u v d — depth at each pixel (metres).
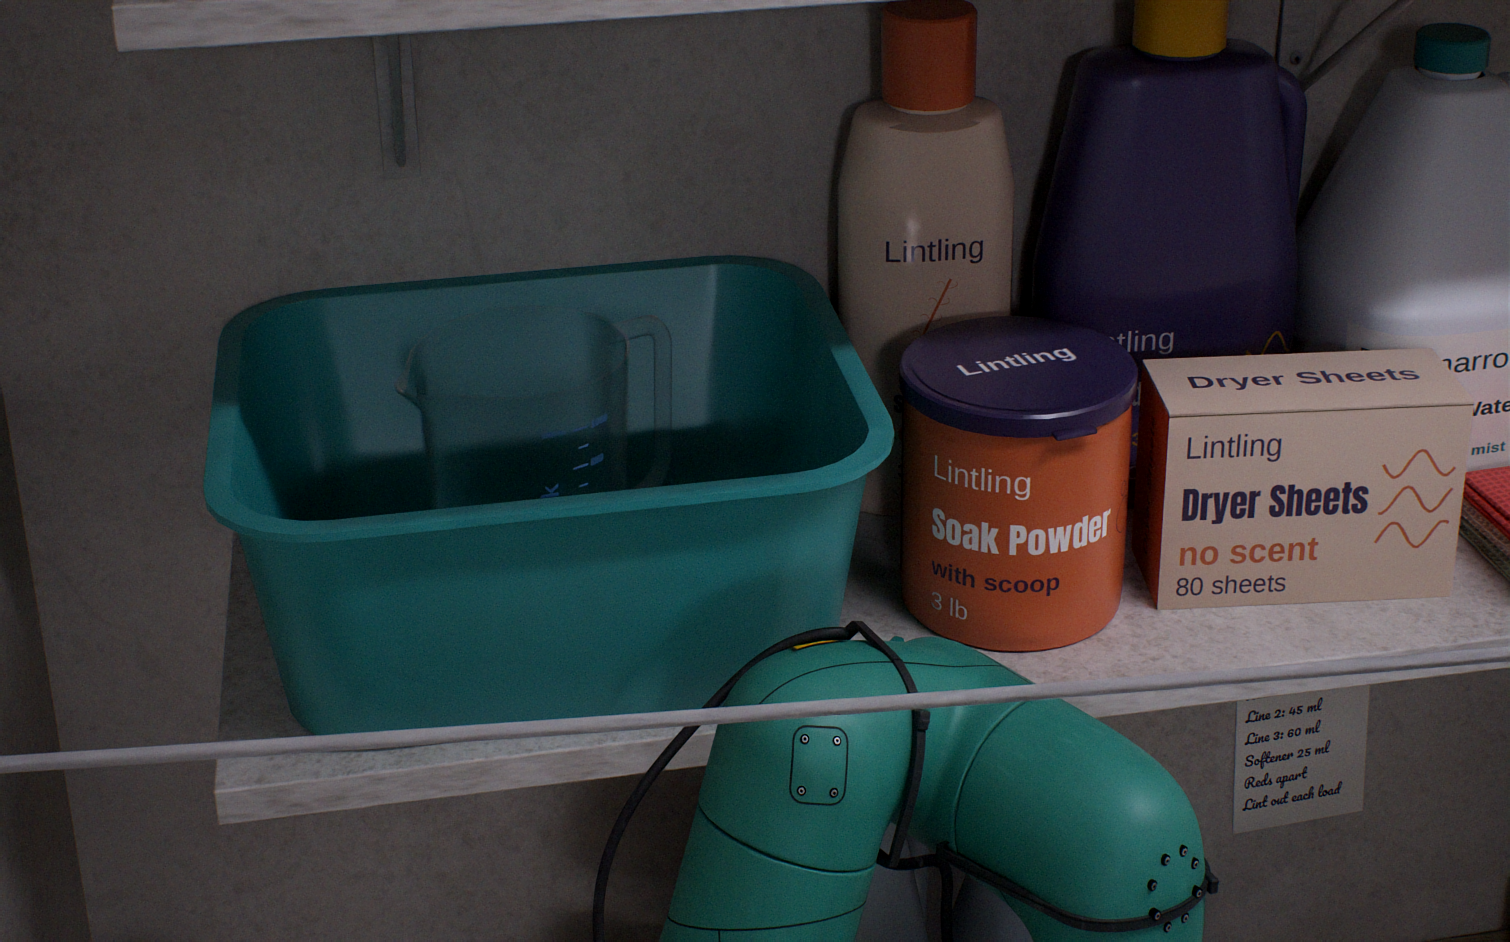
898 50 1.239
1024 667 1.187
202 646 1.385
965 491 1.170
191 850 1.440
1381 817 1.612
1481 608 1.234
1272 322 1.318
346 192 1.290
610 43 1.285
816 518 1.105
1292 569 1.232
